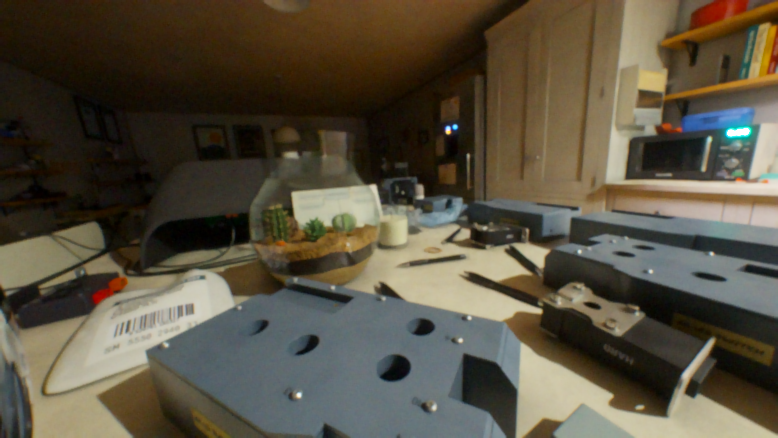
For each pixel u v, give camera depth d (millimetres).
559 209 577
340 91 4319
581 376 215
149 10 1994
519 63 1997
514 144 2137
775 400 187
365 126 6663
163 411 202
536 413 186
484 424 123
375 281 417
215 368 170
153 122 4906
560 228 569
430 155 4313
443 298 352
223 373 165
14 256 555
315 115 6052
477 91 2306
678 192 1322
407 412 131
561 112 1768
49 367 268
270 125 5739
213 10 2035
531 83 1924
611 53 1473
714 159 1317
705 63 1556
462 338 183
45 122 3007
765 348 192
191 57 2797
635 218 459
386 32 2520
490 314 309
